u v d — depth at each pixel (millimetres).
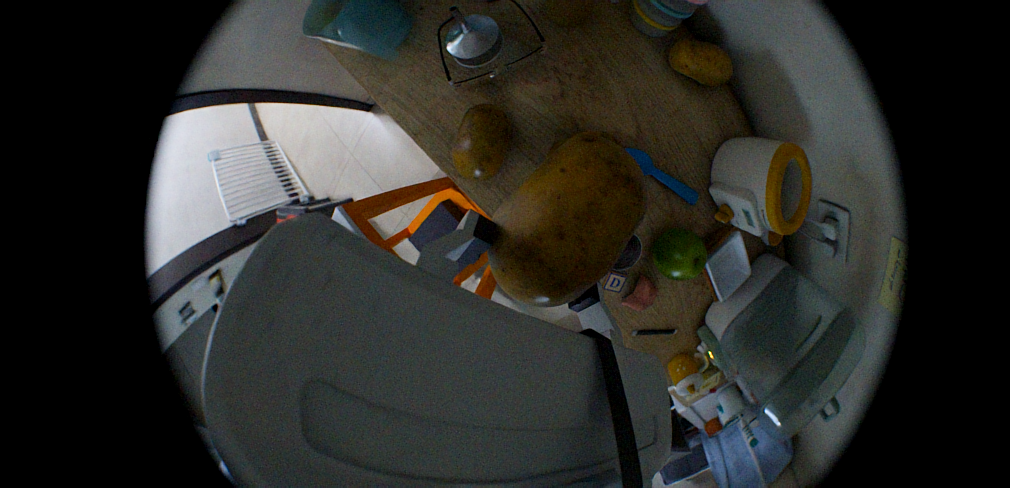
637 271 341
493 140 226
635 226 88
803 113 107
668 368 415
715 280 284
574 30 218
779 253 301
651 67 226
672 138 262
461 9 209
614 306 369
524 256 89
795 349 133
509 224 95
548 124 274
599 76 242
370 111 1015
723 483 401
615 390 68
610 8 195
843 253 109
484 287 617
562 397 61
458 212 948
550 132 277
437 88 261
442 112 274
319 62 459
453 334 53
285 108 961
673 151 268
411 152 1105
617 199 78
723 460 531
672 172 280
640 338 395
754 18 75
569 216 82
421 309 51
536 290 96
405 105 271
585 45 226
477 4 205
